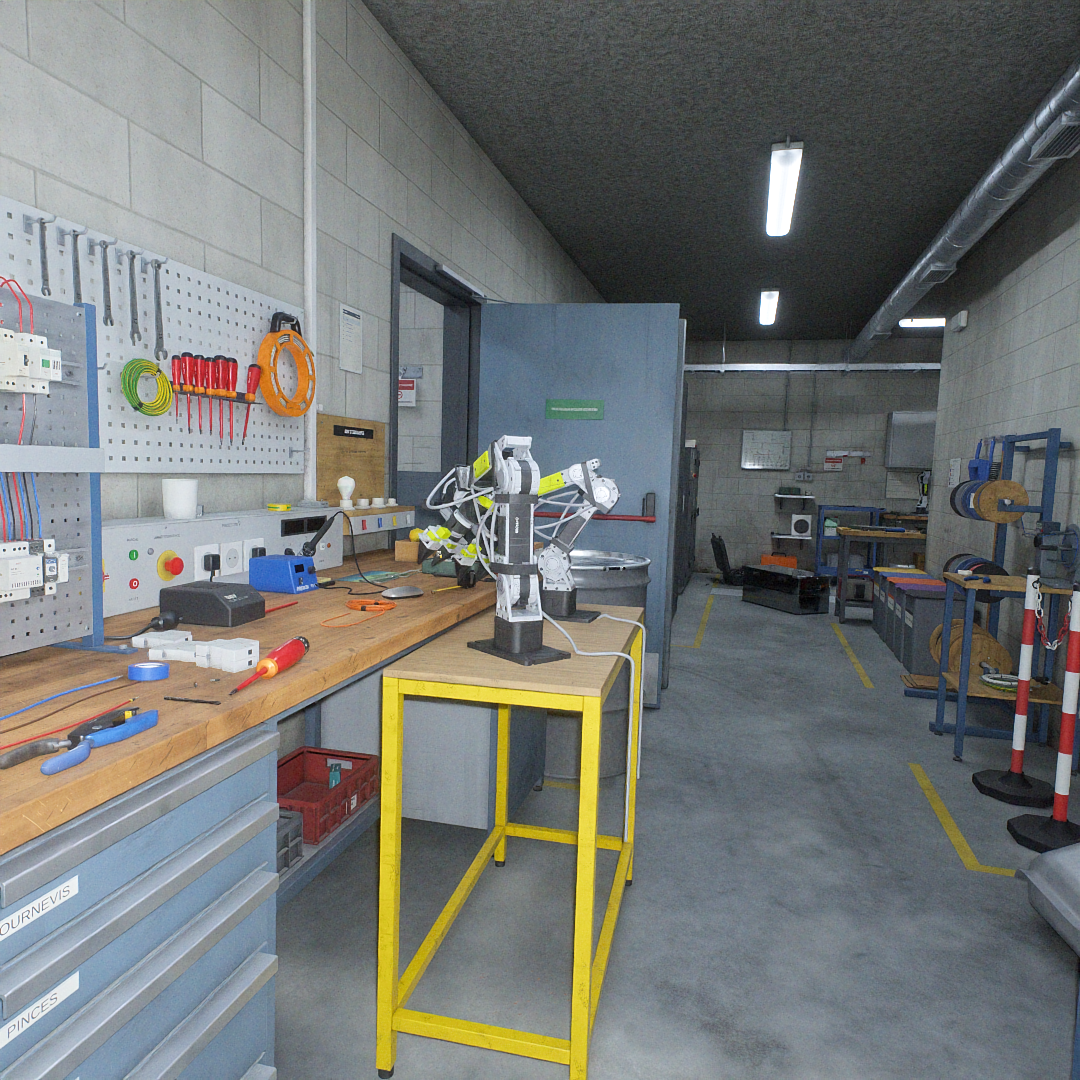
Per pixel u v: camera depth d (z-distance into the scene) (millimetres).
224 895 1135
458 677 1500
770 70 3179
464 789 2562
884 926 2215
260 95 2273
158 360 1865
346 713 2649
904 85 3277
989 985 1980
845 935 2164
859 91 3334
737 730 3840
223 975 1141
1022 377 4438
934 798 3111
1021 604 4237
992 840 2770
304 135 2483
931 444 8802
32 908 822
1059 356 3926
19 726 983
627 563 3429
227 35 2126
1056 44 2962
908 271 5554
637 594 3220
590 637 1880
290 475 2515
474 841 2620
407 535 4551
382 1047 1604
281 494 2472
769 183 4284
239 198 2203
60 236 1637
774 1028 1794
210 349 2097
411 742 2596
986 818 2948
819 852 2629
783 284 6673
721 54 3069
